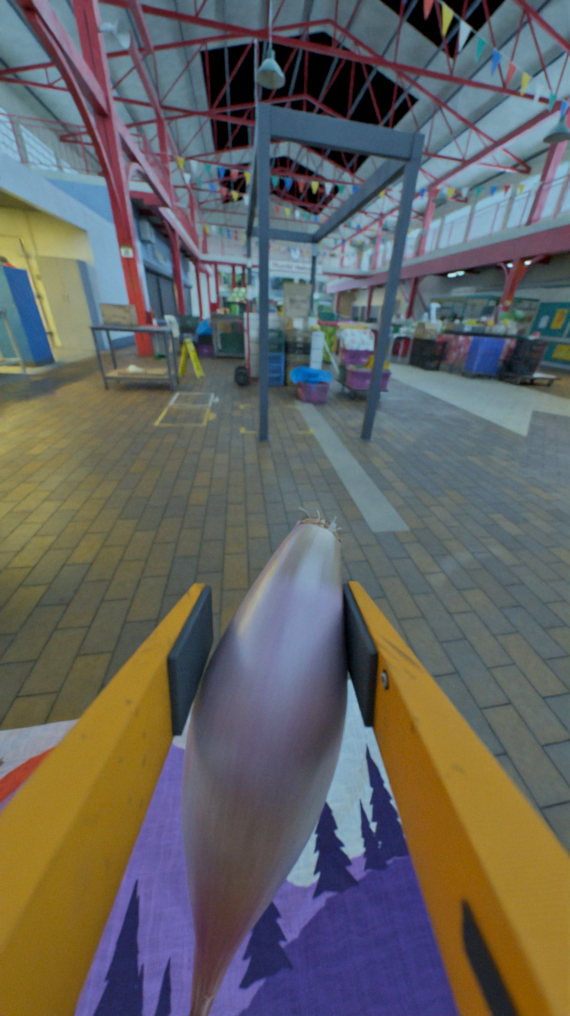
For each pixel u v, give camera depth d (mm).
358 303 34433
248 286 5206
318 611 79
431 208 16534
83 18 4846
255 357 5725
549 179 10279
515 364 7132
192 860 67
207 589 91
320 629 78
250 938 169
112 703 50
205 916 66
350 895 184
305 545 88
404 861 197
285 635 75
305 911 178
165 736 62
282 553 89
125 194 5921
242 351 8255
